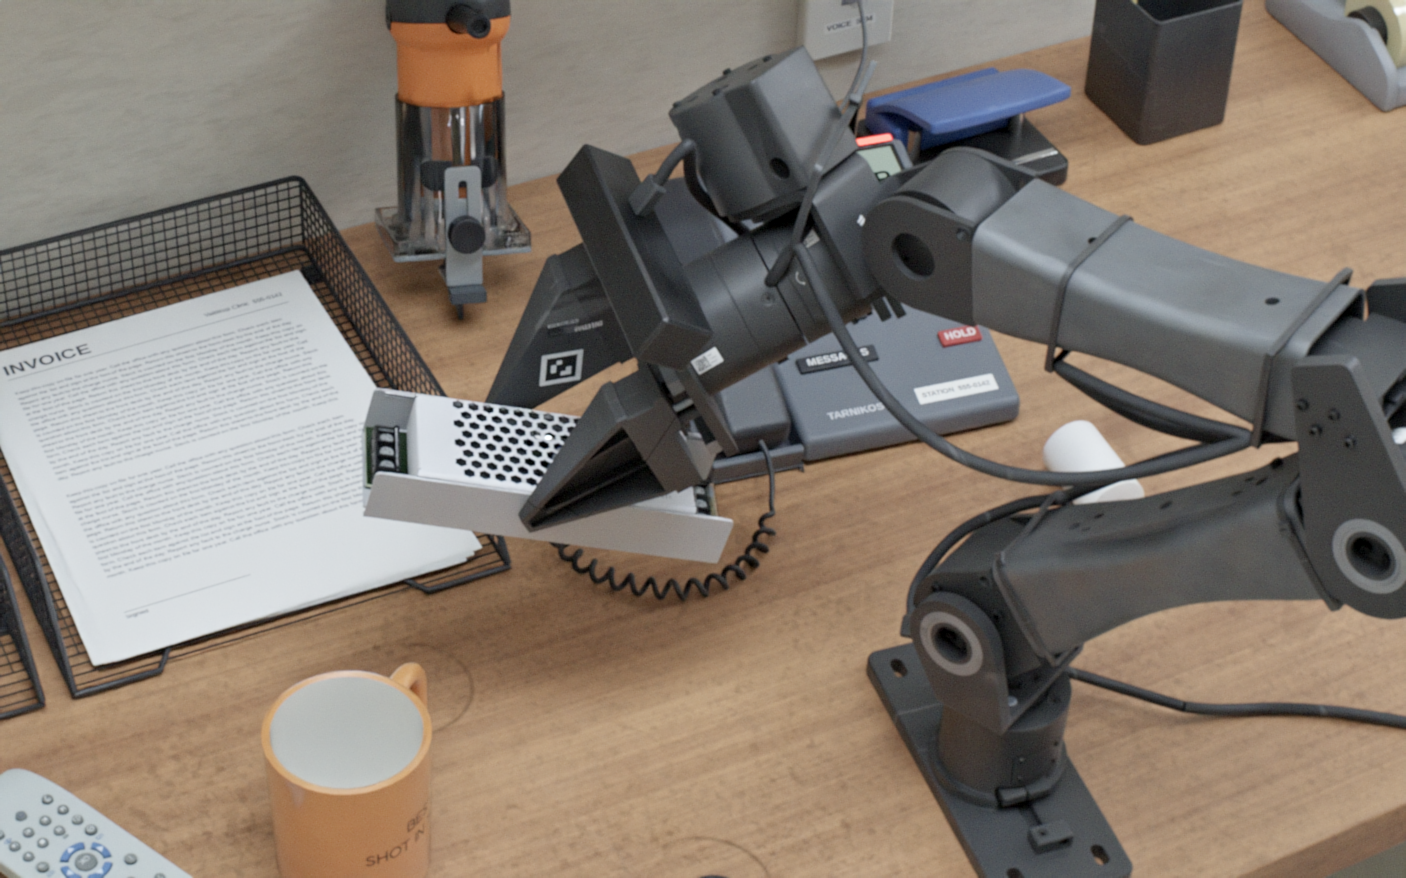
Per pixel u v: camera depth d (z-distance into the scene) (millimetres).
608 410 1323
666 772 1458
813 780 1450
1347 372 1115
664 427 1326
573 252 1391
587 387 1707
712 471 1623
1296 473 1200
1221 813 1417
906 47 1944
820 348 1674
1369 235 1806
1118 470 1210
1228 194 1845
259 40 1734
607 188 1331
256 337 1738
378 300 1684
